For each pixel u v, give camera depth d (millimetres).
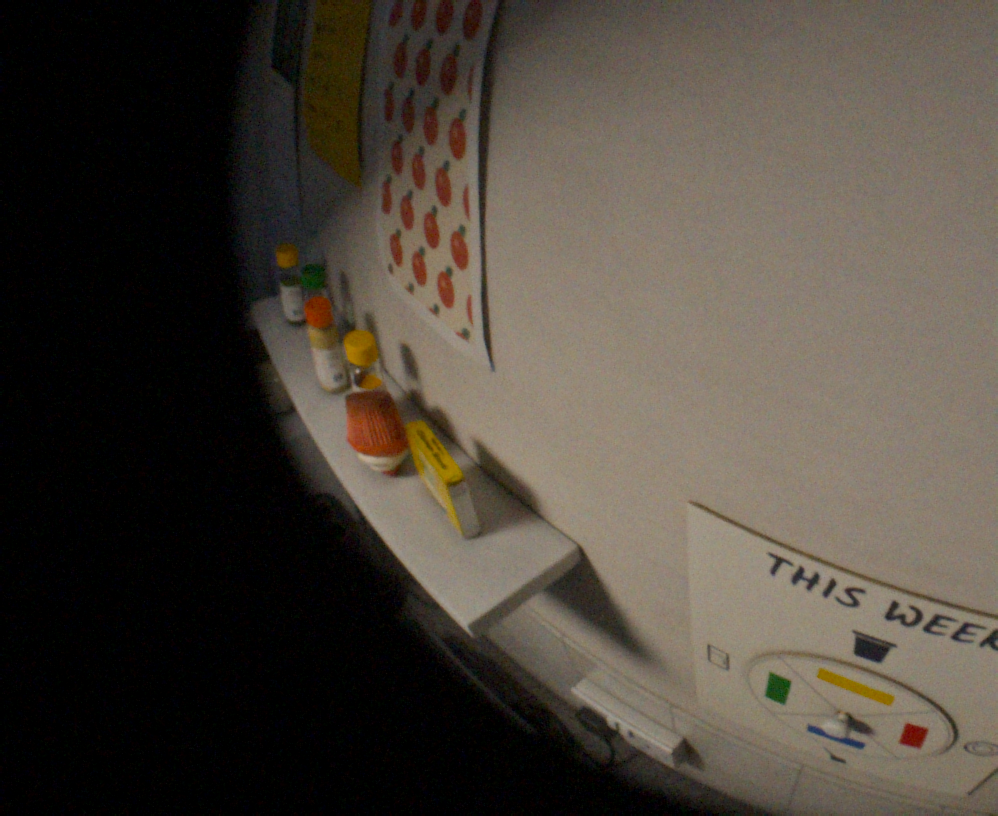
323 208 511
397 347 458
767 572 316
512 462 401
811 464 299
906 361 275
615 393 339
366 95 427
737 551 321
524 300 358
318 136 486
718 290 302
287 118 560
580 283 335
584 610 416
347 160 449
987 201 256
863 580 295
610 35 307
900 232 269
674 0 291
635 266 318
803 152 278
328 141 472
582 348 343
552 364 357
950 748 301
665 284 313
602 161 317
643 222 312
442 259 387
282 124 580
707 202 297
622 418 340
